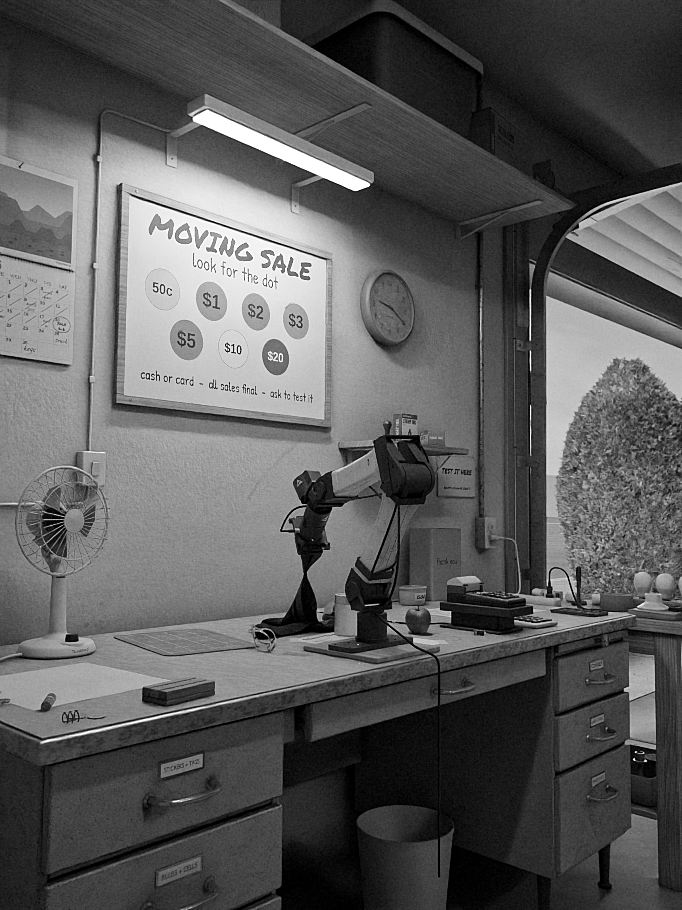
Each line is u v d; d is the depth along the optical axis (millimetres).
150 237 2029
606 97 3334
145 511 1996
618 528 8205
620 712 2253
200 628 1974
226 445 2190
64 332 1852
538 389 3254
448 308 2971
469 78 2467
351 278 2588
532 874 2354
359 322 2607
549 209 2881
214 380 2158
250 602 2228
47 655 1554
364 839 1970
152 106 2060
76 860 1064
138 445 1989
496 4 2728
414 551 2659
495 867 2398
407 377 2777
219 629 1961
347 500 1813
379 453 1623
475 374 3083
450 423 2951
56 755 1035
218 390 2166
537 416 3251
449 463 2925
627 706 2287
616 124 3566
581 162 3807
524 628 2024
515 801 2068
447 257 2980
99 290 1928
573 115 3488
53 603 1620
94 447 1902
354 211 2612
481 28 2864
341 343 2541
